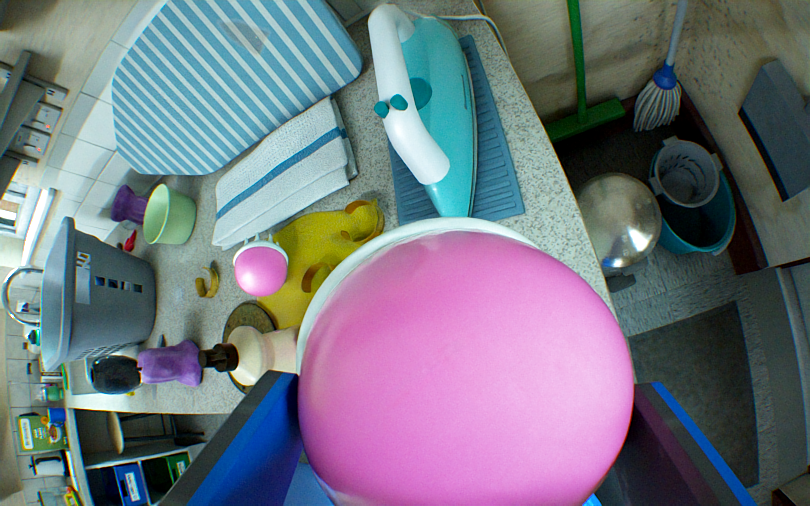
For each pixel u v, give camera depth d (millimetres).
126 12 386
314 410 54
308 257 493
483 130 395
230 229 561
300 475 1380
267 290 457
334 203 488
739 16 447
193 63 466
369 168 470
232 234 564
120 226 922
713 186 738
